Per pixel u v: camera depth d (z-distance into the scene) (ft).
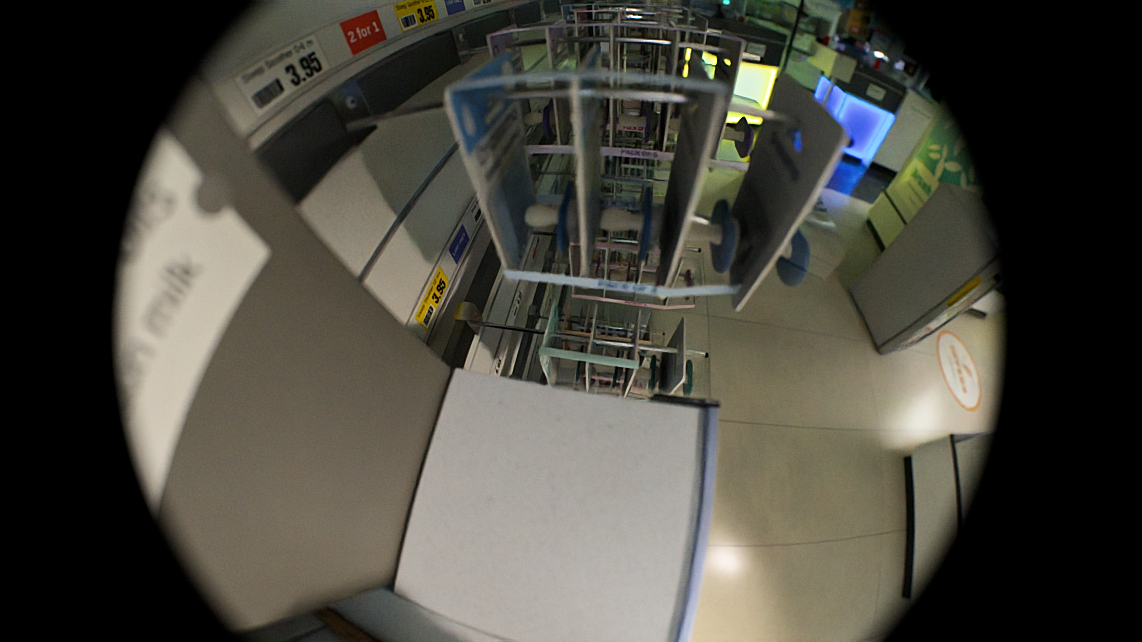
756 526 2.853
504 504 0.421
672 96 0.303
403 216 0.750
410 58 0.458
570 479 0.433
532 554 0.380
